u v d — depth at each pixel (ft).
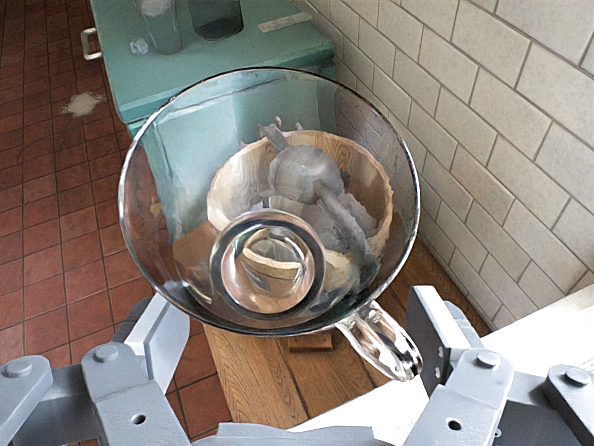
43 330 4.830
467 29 2.103
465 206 2.674
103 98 7.681
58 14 10.175
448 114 2.500
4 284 5.279
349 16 3.195
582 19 1.531
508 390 0.301
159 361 0.385
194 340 4.605
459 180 2.634
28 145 7.011
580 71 1.622
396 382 1.275
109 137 6.946
